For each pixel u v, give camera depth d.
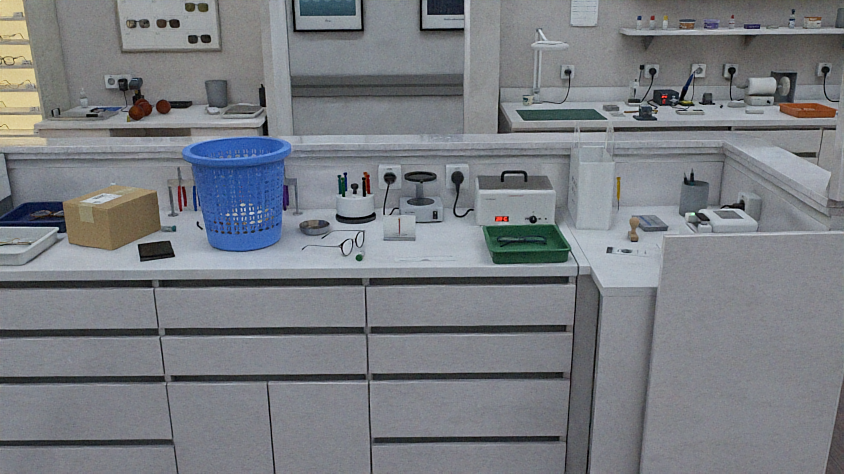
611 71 4.355
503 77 4.364
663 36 4.293
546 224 2.183
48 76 4.147
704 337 1.860
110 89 4.382
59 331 2.098
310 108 5.721
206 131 3.920
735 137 2.429
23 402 2.118
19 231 2.198
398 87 5.654
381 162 2.432
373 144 2.395
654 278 1.904
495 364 2.082
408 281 2.052
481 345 2.064
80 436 2.153
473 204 2.477
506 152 2.410
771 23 4.271
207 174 2.026
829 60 4.337
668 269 1.799
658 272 1.941
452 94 5.672
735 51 4.320
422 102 5.708
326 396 2.113
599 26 4.275
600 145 2.397
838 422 2.908
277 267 1.996
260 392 2.109
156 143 2.420
